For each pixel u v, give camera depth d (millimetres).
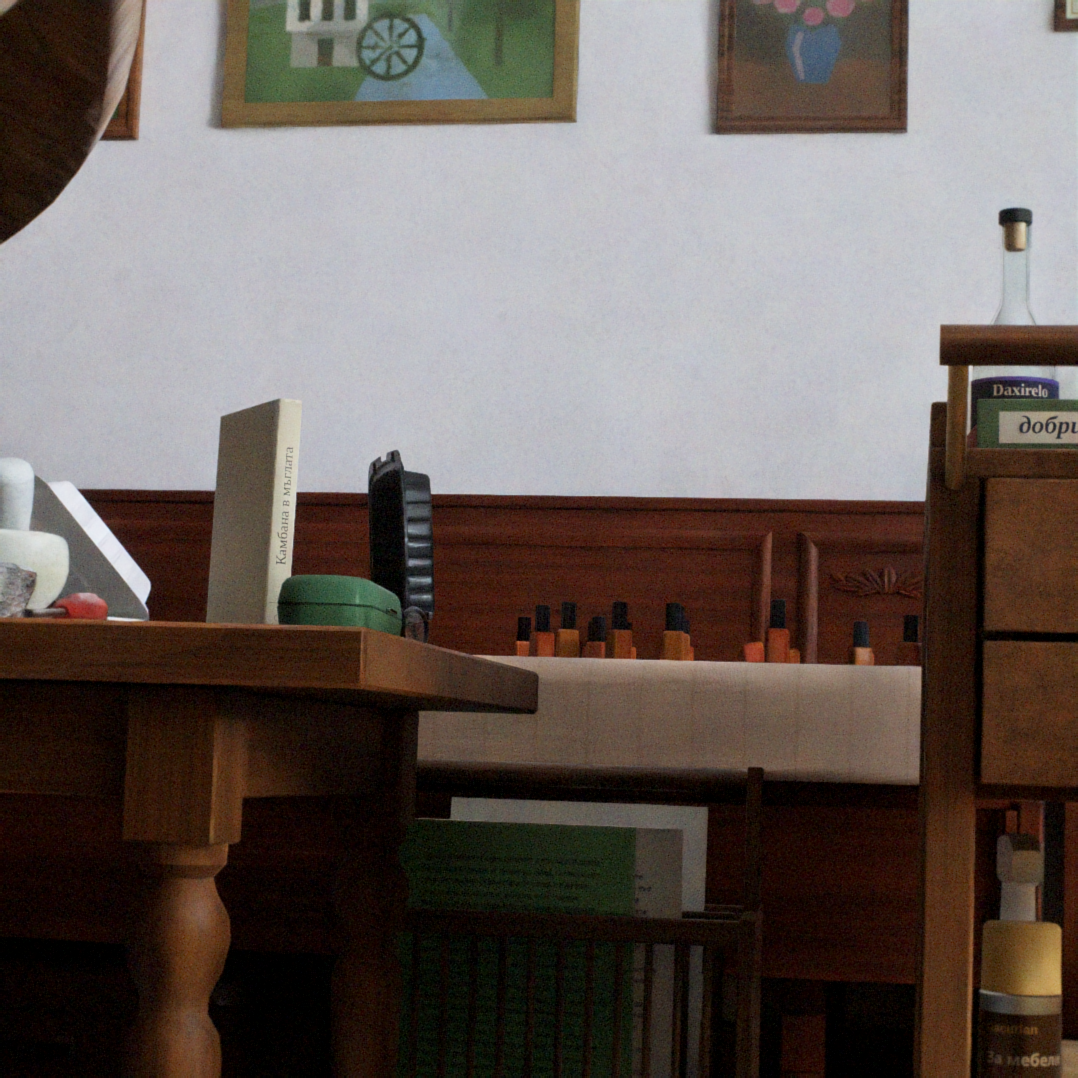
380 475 2822
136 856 1325
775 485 3055
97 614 1485
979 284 3037
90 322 3246
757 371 3076
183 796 1311
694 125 3127
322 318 3188
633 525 3032
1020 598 1272
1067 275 3019
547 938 1904
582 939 1900
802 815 2171
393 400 3158
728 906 2090
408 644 1380
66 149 149
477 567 3062
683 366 3093
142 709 1320
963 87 3069
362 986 1775
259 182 3225
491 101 3165
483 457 3127
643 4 3157
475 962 1912
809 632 2972
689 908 2085
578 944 1916
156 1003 1309
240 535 1576
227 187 3233
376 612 1378
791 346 3071
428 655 1437
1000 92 3060
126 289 3242
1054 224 3029
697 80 3133
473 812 2140
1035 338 1231
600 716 2191
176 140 3253
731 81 3110
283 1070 2571
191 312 3222
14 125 148
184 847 1311
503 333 3141
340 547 3097
